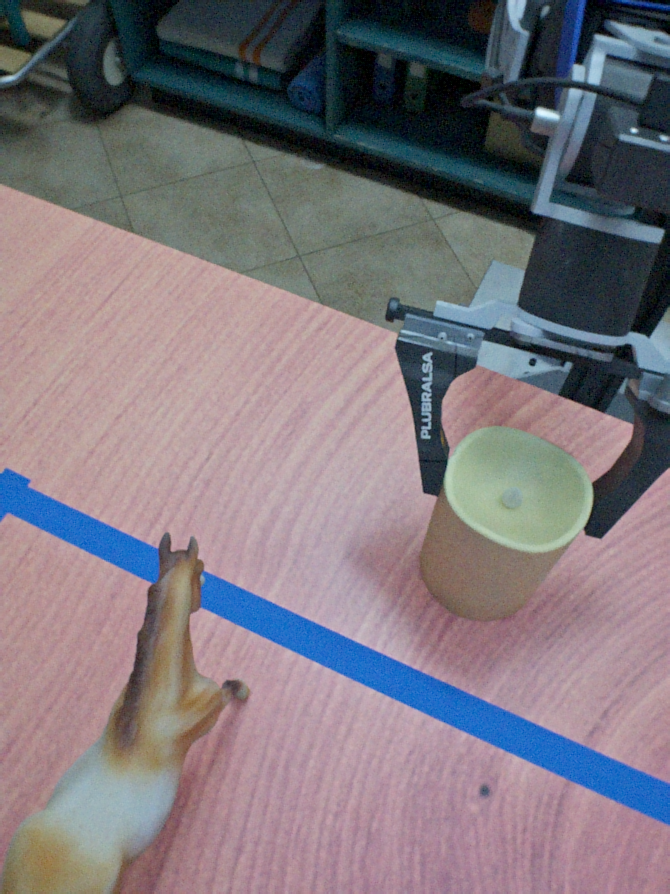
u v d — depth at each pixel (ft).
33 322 1.948
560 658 1.552
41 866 0.992
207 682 1.195
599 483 1.335
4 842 1.368
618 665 1.546
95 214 5.766
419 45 4.953
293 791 1.423
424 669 1.538
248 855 1.368
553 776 1.441
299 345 1.924
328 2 4.811
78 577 1.620
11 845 1.026
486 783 1.434
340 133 5.725
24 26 5.464
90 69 5.765
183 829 1.387
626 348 2.722
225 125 6.279
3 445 1.772
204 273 2.034
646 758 1.458
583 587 1.627
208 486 1.729
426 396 1.271
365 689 1.517
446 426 1.816
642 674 1.538
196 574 1.160
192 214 5.776
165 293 1.999
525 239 5.704
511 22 1.512
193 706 1.145
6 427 1.796
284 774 1.437
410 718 1.491
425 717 1.492
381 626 1.580
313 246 5.633
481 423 1.821
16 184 5.918
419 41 4.974
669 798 1.422
